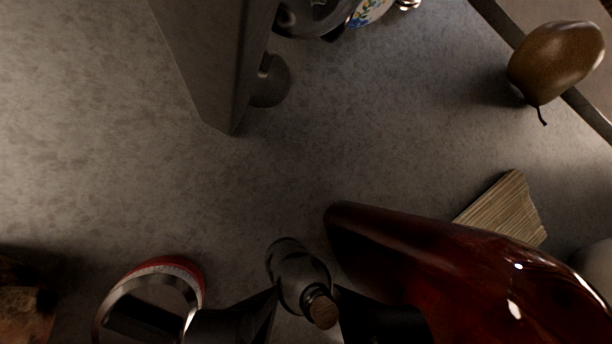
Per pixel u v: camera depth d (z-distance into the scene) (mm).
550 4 365
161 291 157
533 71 292
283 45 226
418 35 283
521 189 326
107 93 179
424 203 283
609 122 417
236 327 86
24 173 165
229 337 84
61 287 170
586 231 394
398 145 271
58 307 170
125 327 141
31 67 166
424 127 284
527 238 333
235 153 210
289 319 225
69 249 172
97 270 177
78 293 173
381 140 263
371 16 202
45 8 170
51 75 170
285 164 225
